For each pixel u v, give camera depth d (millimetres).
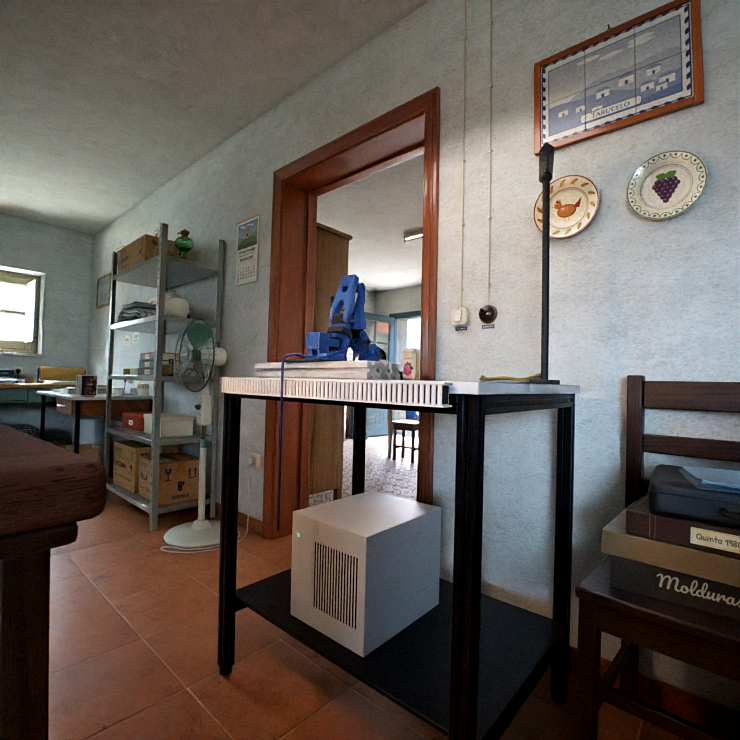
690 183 1129
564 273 1352
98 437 3760
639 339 1207
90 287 4768
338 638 1049
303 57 2081
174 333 3261
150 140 2847
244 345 2589
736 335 1061
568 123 1342
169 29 1915
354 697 1167
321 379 977
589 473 1283
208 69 2173
